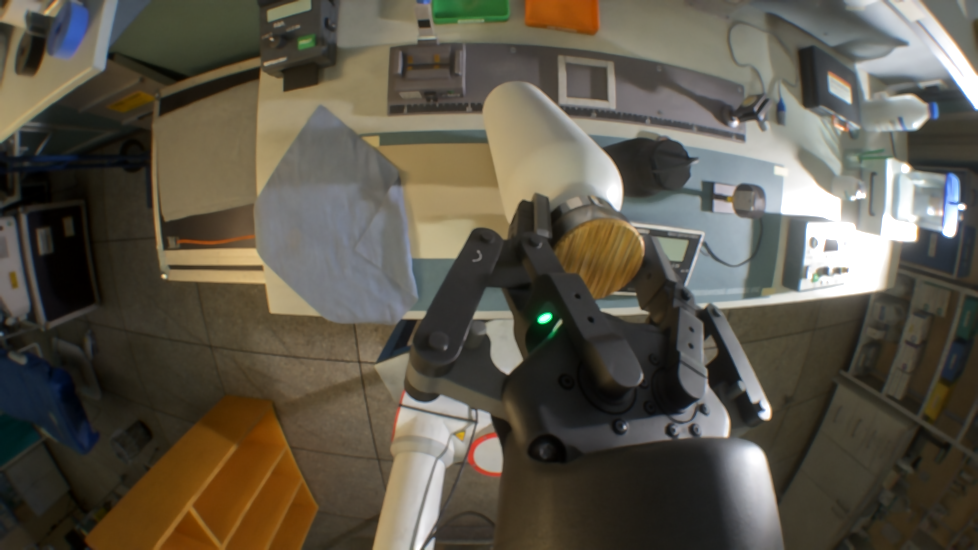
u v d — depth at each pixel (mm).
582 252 144
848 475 1355
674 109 502
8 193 460
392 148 514
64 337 1481
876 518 1125
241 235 767
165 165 693
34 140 647
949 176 281
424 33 380
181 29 521
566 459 69
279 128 497
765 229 568
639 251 147
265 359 1549
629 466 52
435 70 415
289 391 1593
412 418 557
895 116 394
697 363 92
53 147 848
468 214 542
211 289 1456
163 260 765
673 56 493
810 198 558
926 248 1053
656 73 488
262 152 503
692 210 555
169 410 1627
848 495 1281
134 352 1524
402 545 367
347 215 532
